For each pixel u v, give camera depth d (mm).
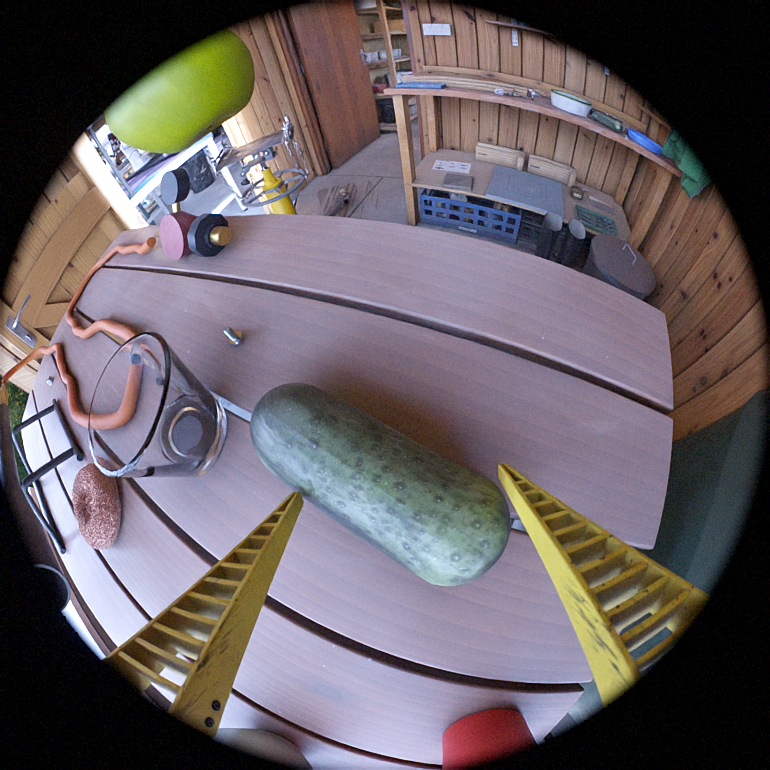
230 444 184
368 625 130
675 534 132
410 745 83
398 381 185
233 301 237
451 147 1453
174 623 52
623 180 983
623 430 150
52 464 165
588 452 150
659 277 809
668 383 153
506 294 200
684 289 618
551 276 202
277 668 120
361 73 1504
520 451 158
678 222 599
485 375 179
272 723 95
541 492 94
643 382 158
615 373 165
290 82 1179
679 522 135
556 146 1110
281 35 762
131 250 330
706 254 450
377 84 1871
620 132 564
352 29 1032
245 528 161
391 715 99
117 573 150
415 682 110
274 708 103
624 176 960
